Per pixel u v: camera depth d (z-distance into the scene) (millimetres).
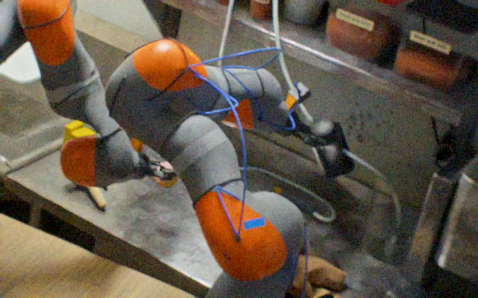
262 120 2763
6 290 2680
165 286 2809
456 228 2686
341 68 2909
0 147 3366
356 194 3284
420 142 3148
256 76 2717
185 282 2896
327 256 3078
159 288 2797
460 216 2671
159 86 2427
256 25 3029
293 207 2413
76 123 3320
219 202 2348
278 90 2763
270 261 2326
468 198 2645
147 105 2451
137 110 2454
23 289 2695
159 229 3049
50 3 2528
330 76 3247
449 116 2780
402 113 3153
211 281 2876
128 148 2693
